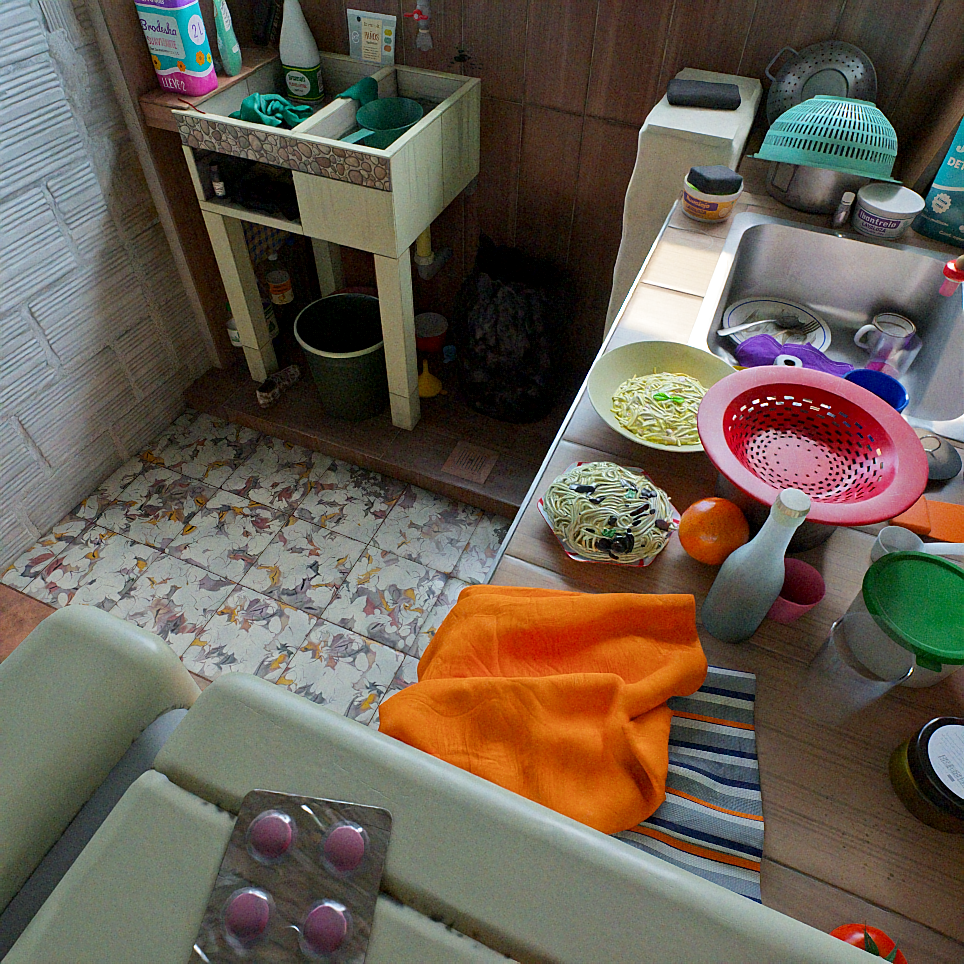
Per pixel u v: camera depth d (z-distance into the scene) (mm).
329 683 1646
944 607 678
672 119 1371
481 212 2055
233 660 1682
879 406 787
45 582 1819
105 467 2033
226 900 167
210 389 2219
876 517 679
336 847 172
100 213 1736
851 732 673
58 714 199
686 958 161
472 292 1876
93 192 1696
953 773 586
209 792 185
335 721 199
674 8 1511
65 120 1576
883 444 761
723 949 162
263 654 1693
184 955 160
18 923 181
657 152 1379
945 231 1264
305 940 160
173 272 2010
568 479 844
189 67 1611
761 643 735
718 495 827
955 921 570
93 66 1588
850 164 1239
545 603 735
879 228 1265
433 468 2008
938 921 570
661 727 640
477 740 651
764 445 797
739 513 755
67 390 1823
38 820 187
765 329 1345
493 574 790
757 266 1371
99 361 1883
